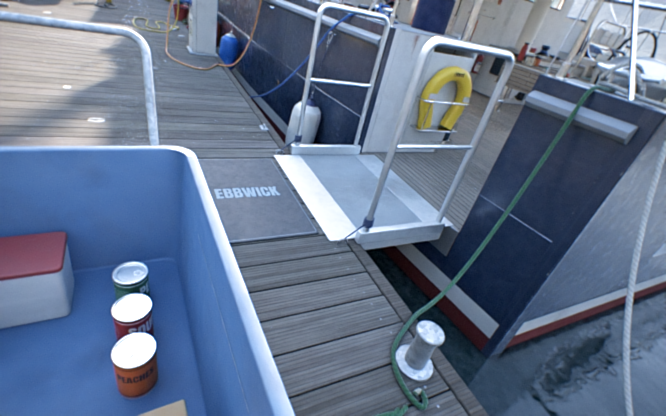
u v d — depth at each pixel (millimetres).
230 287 558
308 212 1979
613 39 4004
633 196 1644
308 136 3215
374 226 1993
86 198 868
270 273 1515
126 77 3286
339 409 1083
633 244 2056
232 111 3093
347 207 2109
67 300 811
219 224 683
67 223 875
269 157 2472
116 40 4385
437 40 1338
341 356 1242
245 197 1955
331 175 2427
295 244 1716
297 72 3608
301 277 1532
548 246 1693
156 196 946
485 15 5996
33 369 716
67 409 668
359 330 1354
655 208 1863
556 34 6927
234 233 1673
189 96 3195
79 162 823
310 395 1102
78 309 849
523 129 1725
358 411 1090
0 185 774
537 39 6794
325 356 1229
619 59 1894
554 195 1642
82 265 943
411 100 1443
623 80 1840
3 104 2333
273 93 4232
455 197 2531
